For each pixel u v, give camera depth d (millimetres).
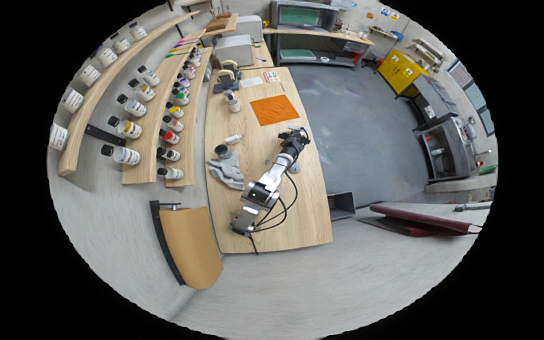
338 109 1885
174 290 200
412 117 1908
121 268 108
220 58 832
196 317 116
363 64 2264
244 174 754
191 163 423
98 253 78
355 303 166
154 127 260
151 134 255
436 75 1037
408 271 215
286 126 823
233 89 880
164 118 362
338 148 1733
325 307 186
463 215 301
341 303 187
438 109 1142
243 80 925
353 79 2083
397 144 1759
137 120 267
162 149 338
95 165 159
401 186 1598
